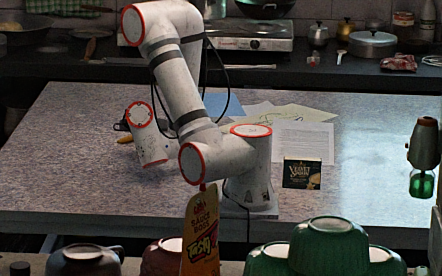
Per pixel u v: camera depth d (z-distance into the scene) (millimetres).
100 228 3114
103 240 4878
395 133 3837
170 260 1653
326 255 1583
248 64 4541
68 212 3094
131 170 3423
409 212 3161
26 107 4742
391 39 4706
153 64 3082
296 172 3295
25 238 4876
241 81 4468
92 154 3551
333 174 3437
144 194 3237
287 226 3077
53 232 3124
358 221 3088
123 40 4582
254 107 4076
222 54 4684
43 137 3697
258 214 3083
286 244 1704
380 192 3303
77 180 3330
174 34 3094
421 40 4868
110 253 1668
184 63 3085
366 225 3067
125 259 1776
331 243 1582
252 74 4457
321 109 4080
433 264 1681
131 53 4659
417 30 5002
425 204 3222
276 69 4478
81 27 5049
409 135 3820
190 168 3003
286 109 4060
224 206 3128
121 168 3437
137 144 3302
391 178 3417
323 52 4763
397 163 3548
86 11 4989
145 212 3109
